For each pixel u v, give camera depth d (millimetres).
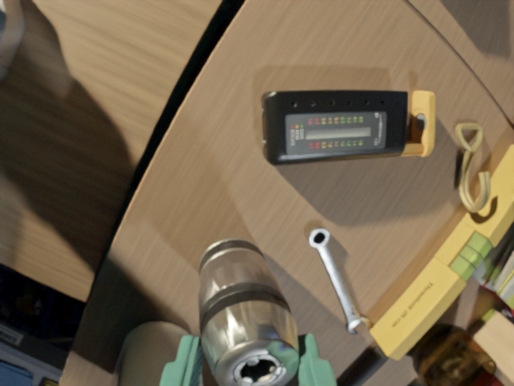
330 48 208
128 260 230
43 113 325
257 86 208
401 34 213
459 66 231
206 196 226
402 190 258
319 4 196
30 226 364
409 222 271
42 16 286
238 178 226
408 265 288
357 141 213
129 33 318
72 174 356
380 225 265
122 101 342
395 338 275
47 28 292
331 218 252
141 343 216
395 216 265
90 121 341
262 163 226
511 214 247
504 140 267
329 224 254
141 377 185
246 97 209
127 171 370
